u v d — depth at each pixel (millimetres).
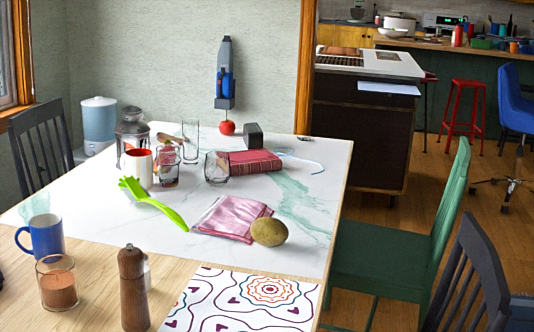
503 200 3494
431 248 1784
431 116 5020
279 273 1139
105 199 1465
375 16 7055
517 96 3323
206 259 1180
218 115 2740
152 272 1115
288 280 1111
